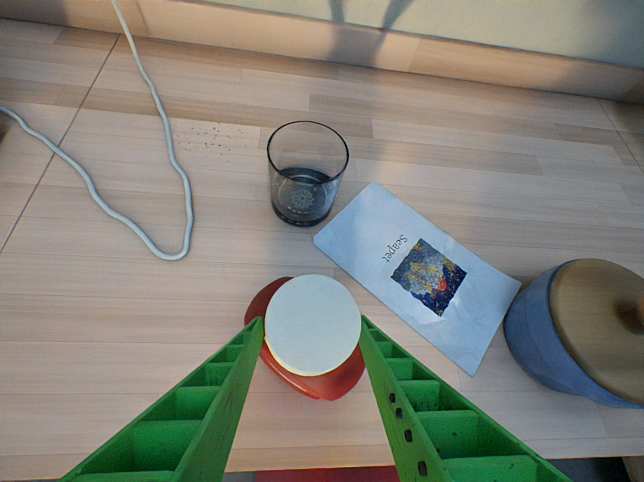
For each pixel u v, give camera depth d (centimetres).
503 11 46.2
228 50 49.3
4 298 27.8
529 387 30.8
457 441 7.9
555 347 25.9
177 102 42.3
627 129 54.9
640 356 24.6
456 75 53.8
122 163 36.4
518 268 37.4
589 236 41.5
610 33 49.1
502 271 36.8
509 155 47.0
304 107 45.5
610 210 44.4
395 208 38.9
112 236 32.0
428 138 46.2
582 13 46.5
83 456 23.5
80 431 24.2
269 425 26.1
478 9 45.9
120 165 36.2
